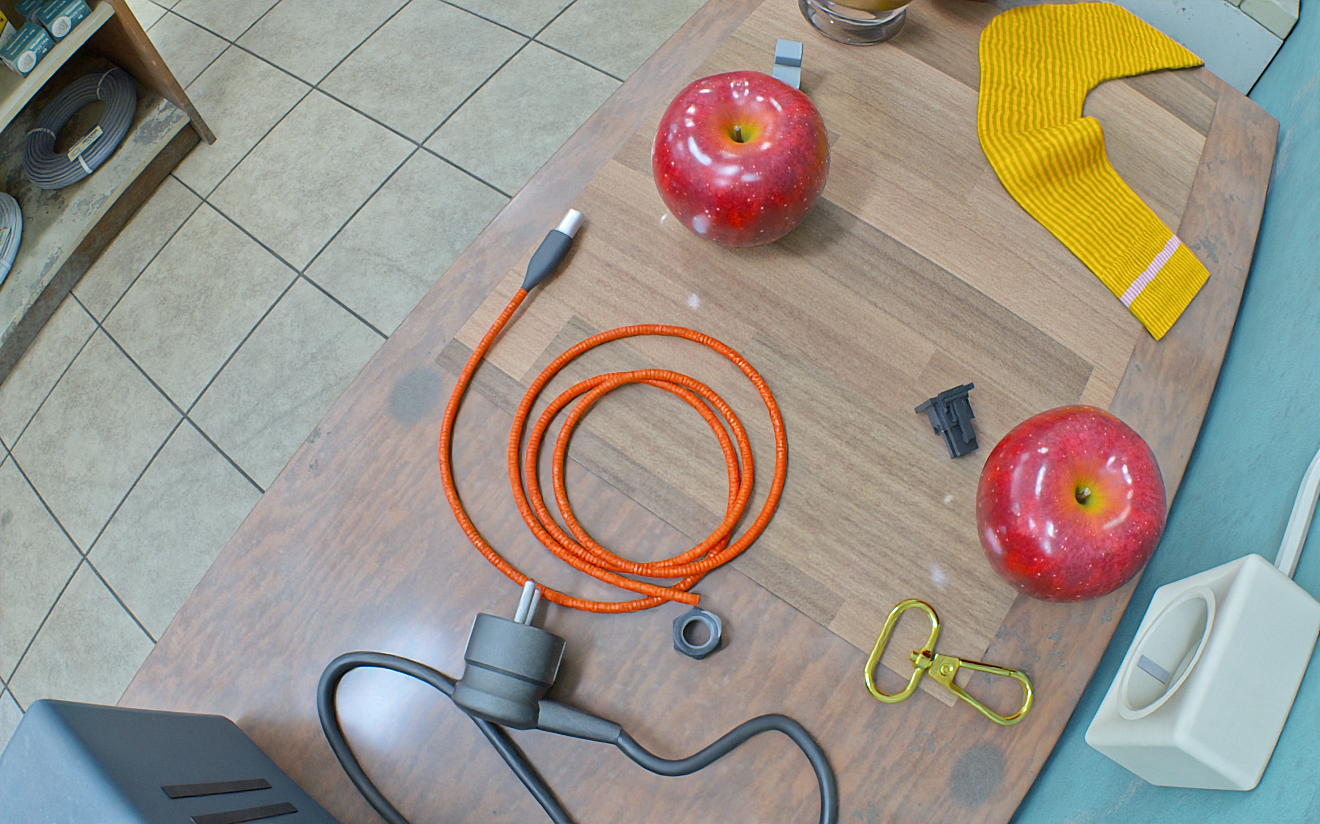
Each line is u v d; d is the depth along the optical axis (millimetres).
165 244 1470
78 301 1435
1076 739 311
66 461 1307
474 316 392
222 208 1489
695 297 392
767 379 376
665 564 342
